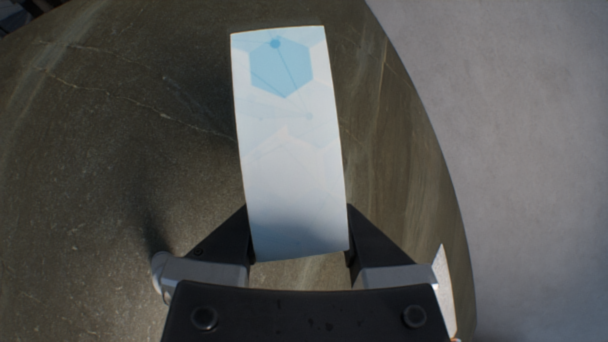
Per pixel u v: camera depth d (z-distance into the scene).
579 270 0.628
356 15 0.517
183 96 0.260
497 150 0.864
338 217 0.085
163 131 0.242
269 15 0.353
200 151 0.266
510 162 0.836
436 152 0.659
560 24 0.364
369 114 0.469
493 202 0.996
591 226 0.533
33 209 0.134
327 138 0.083
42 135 0.148
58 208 0.157
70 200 0.168
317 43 0.080
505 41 0.595
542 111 0.611
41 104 0.146
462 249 0.746
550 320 0.866
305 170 0.083
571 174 0.586
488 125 0.843
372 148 0.457
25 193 0.129
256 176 0.082
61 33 0.154
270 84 0.080
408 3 0.783
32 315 0.102
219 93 0.288
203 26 0.282
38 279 0.122
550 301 0.847
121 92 0.213
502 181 0.909
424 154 0.601
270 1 0.359
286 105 0.081
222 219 0.271
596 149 0.437
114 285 0.183
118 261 0.192
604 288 0.469
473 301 0.871
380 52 0.548
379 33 0.569
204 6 0.284
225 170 0.282
